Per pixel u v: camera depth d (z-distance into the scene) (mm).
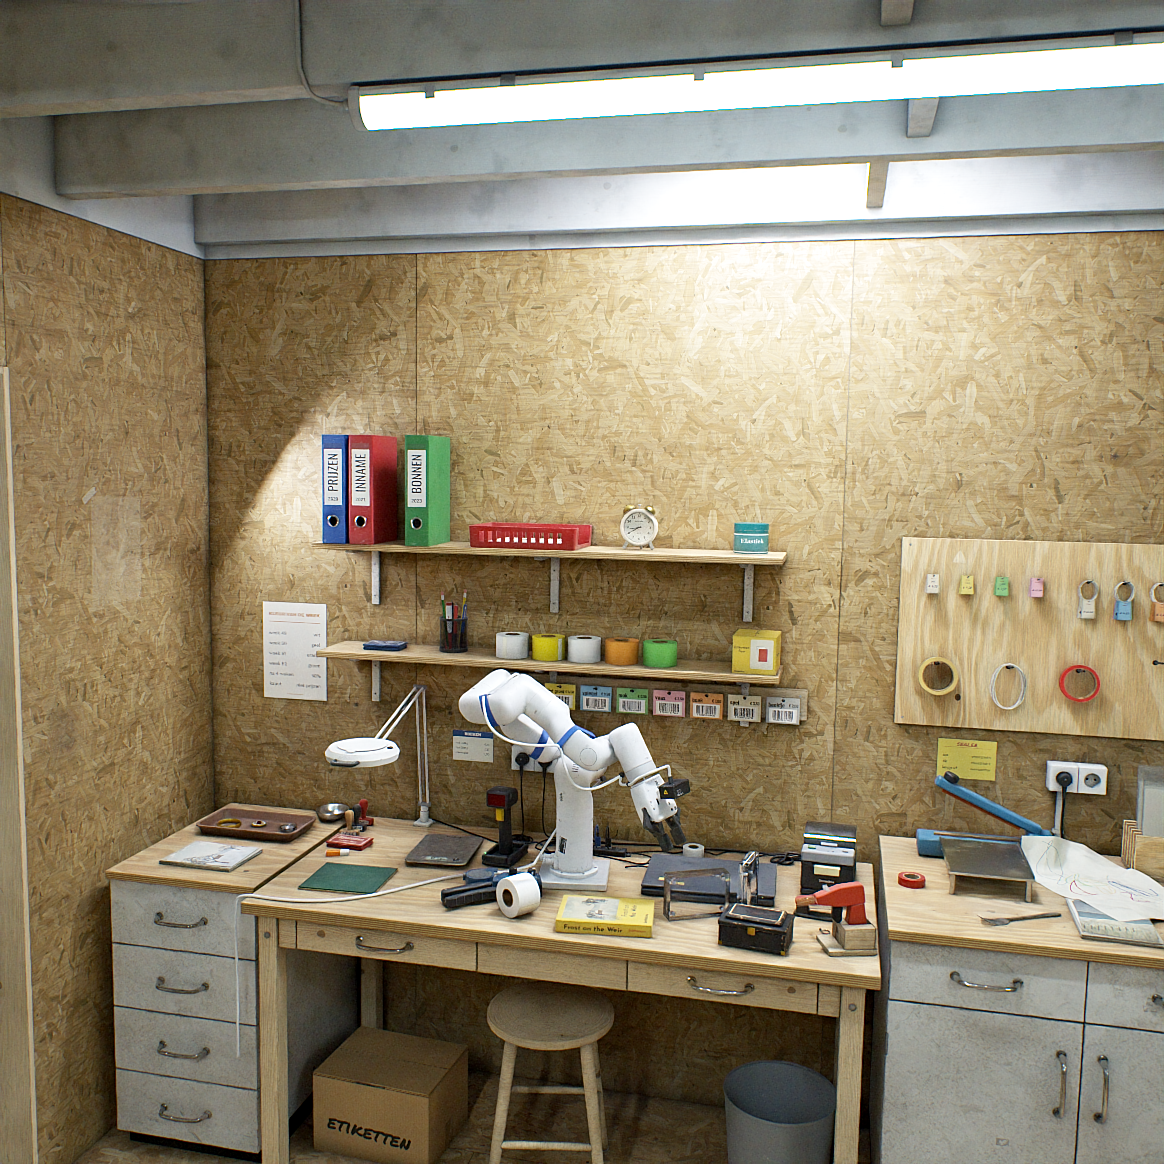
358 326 3227
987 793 2943
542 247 3072
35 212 2628
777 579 3017
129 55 1962
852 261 2891
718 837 3126
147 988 2884
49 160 2658
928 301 2857
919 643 2935
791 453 2975
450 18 1822
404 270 3177
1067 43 1613
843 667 2999
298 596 3356
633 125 2349
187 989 2856
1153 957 2263
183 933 2842
